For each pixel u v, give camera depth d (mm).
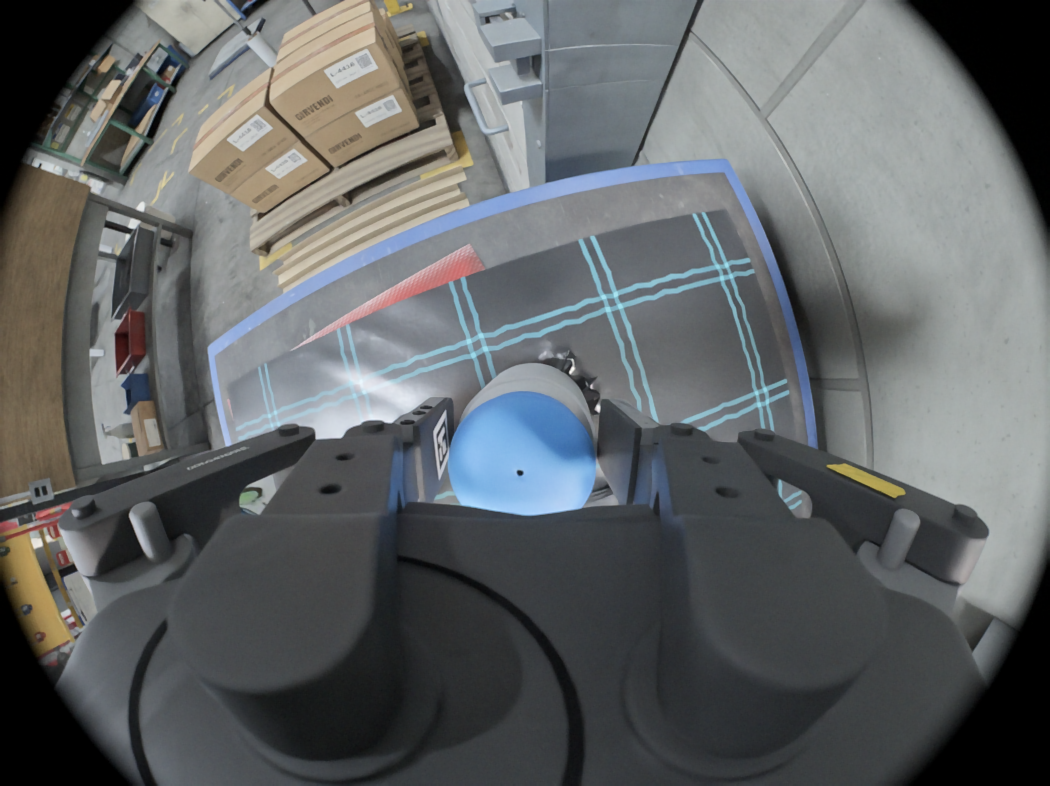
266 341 203
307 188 1071
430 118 1035
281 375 201
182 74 1251
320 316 199
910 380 103
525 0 128
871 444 146
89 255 488
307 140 829
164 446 994
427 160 1141
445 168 1154
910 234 74
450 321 192
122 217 1344
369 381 197
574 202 186
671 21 126
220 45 1198
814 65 69
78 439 459
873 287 118
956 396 66
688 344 185
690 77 180
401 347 195
